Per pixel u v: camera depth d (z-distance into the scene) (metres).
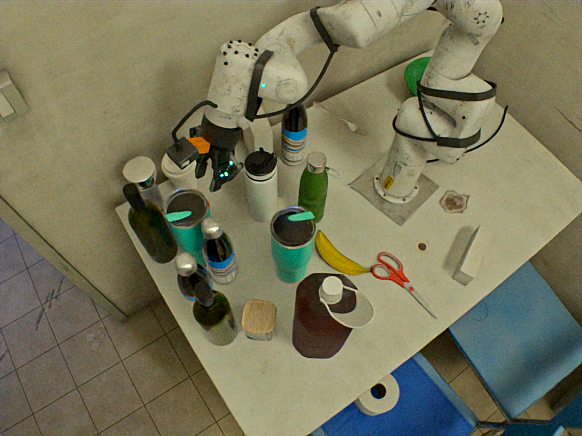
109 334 1.710
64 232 1.137
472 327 1.303
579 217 1.494
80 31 0.748
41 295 1.775
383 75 1.428
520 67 1.403
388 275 1.080
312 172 0.962
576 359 1.257
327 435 1.148
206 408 1.592
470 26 0.712
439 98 0.862
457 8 0.695
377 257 1.104
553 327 1.307
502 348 1.273
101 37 0.784
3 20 0.645
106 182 1.094
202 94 1.064
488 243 1.073
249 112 0.734
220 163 0.841
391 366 0.982
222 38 0.964
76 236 1.180
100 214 1.174
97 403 1.581
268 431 0.909
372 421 1.168
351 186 1.206
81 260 1.276
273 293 1.059
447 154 0.916
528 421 1.098
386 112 1.349
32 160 0.898
